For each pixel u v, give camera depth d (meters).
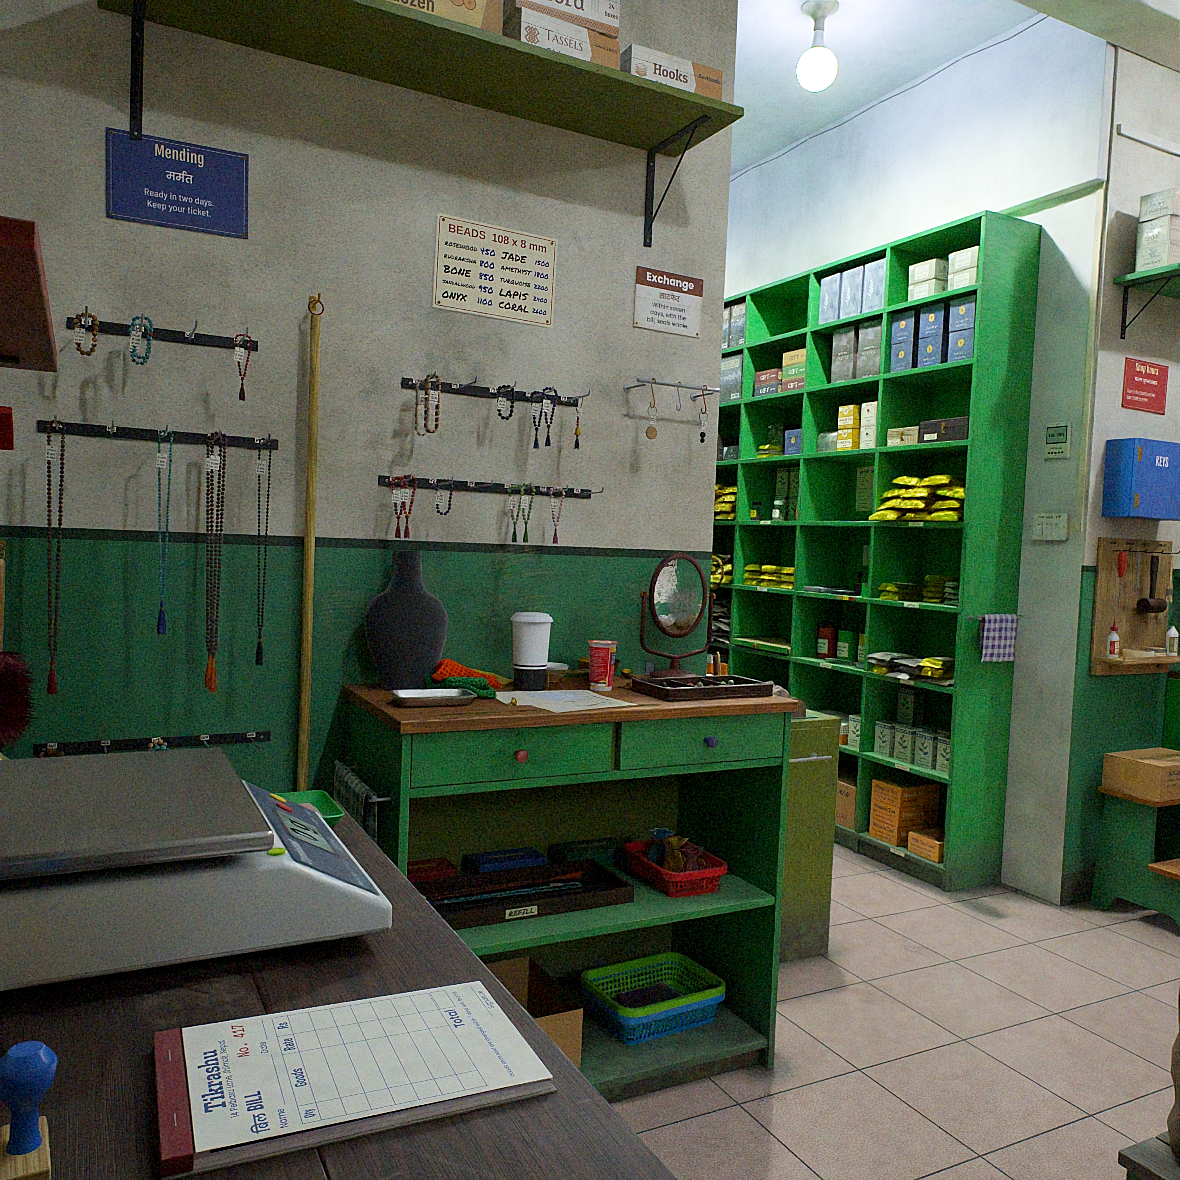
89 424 1.883
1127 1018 2.544
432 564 2.225
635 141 2.361
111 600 1.923
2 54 1.786
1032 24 3.437
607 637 2.449
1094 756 3.373
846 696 4.265
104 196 1.876
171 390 1.950
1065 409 3.359
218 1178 0.497
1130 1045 2.403
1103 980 2.767
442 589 2.239
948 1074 2.233
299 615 2.093
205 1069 0.576
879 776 3.855
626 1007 2.152
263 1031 0.623
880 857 3.725
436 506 2.136
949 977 2.743
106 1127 0.535
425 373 2.190
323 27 1.886
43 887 0.662
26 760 0.889
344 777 1.940
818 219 4.433
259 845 0.709
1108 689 3.387
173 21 1.888
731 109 2.182
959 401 3.740
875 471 3.763
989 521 3.420
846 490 4.267
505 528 2.303
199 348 1.970
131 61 1.880
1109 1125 2.060
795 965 2.778
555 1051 0.633
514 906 2.002
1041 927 3.142
